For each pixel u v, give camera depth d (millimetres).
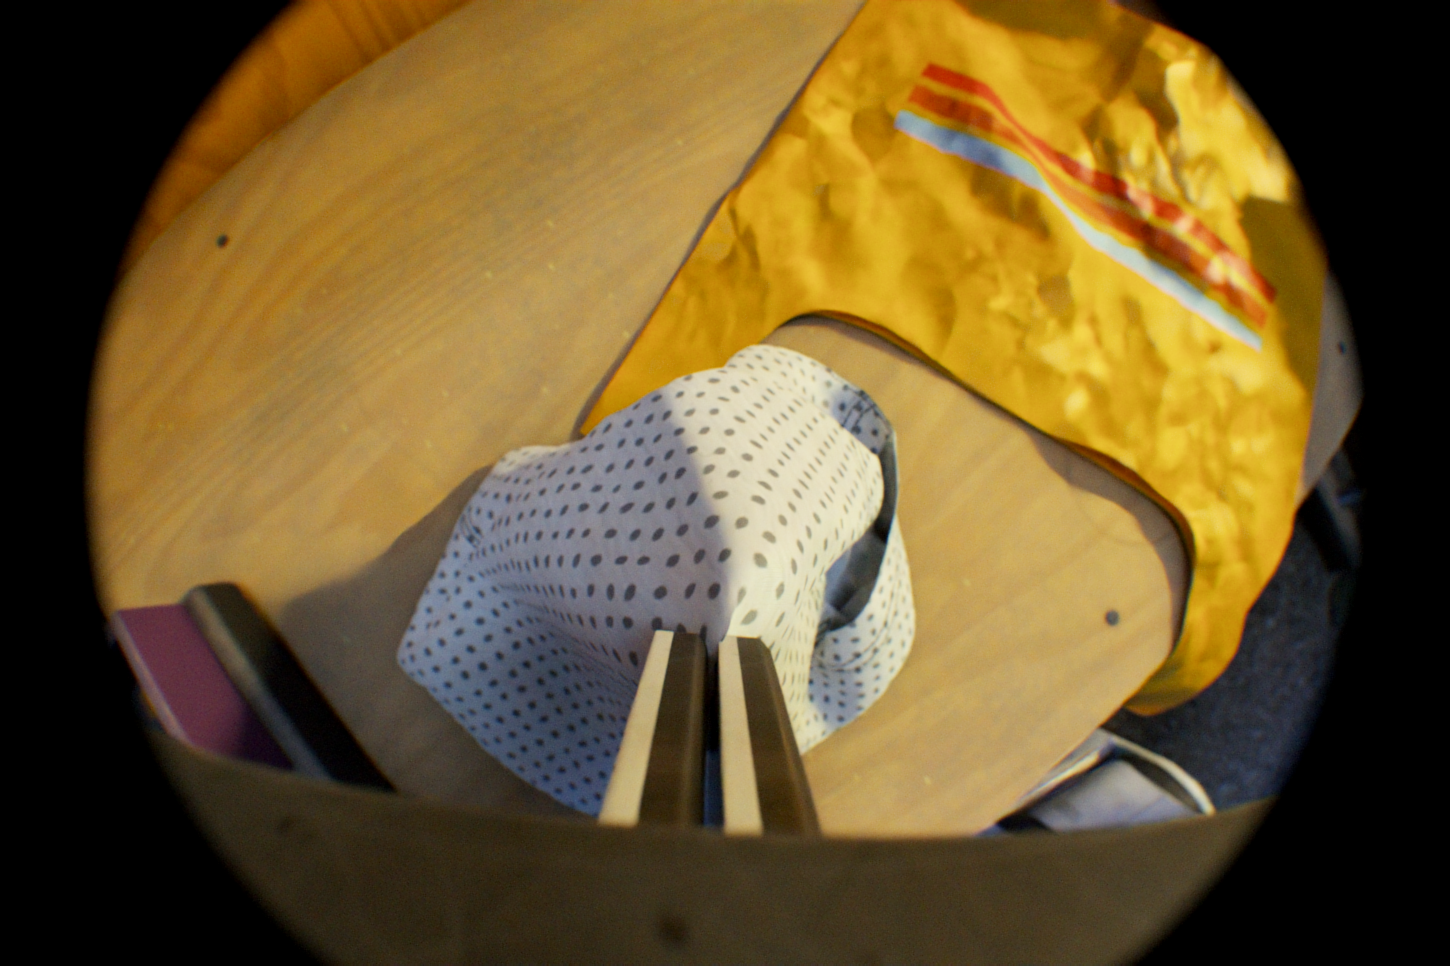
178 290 268
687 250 279
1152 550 268
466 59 289
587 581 134
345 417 263
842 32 298
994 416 273
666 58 292
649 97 289
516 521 178
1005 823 547
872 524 263
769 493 125
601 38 293
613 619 122
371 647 251
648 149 285
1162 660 262
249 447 260
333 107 284
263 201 276
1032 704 257
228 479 257
